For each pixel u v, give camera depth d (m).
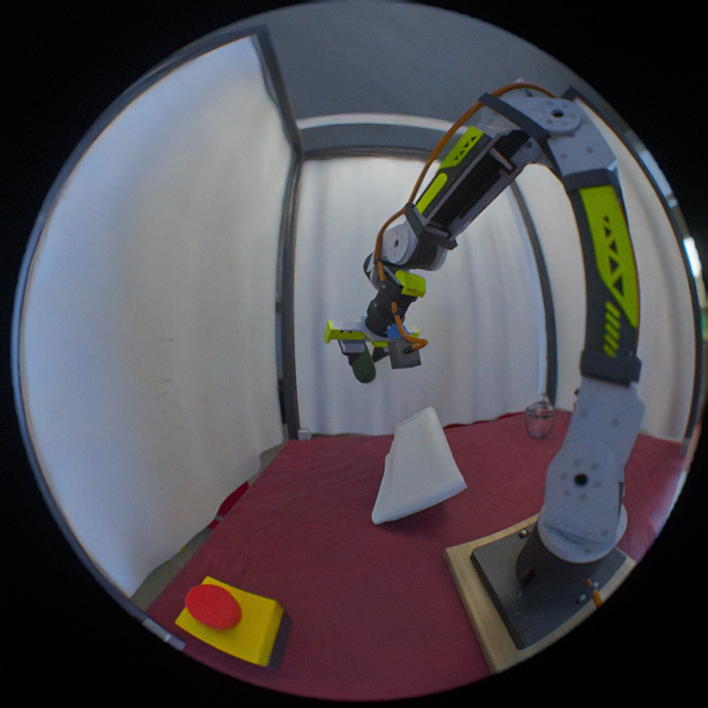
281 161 0.466
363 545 0.182
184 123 0.089
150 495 0.107
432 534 0.188
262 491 0.285
